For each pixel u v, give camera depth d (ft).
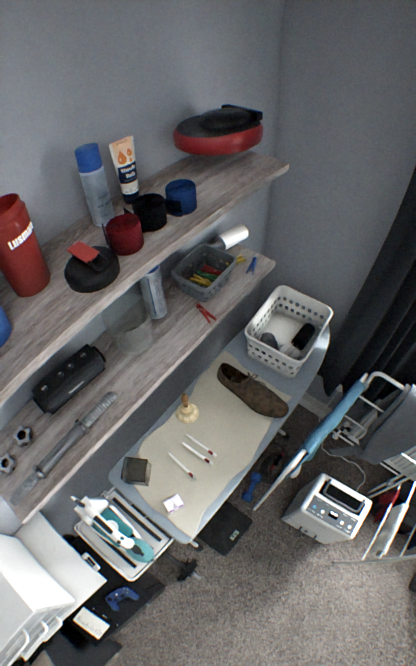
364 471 6.322
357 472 6.325
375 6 1.791
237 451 3.779
